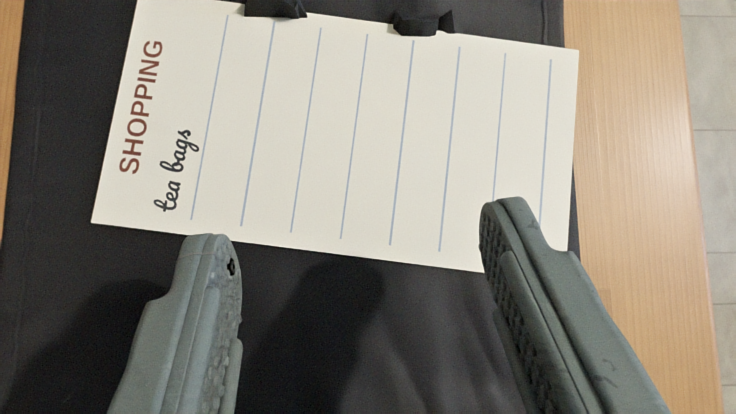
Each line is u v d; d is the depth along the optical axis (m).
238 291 0.143
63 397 0.174
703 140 1.167
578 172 0.198
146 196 0.187
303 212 0.188
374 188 0.191
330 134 0.193
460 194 0.192
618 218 0.196
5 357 0.178
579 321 0.098
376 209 0.190
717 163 1.160
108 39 0.197
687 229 0.196
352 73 0.198
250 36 0.198
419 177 0.192
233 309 0.136
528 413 0.109
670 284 0.193
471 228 0.190
